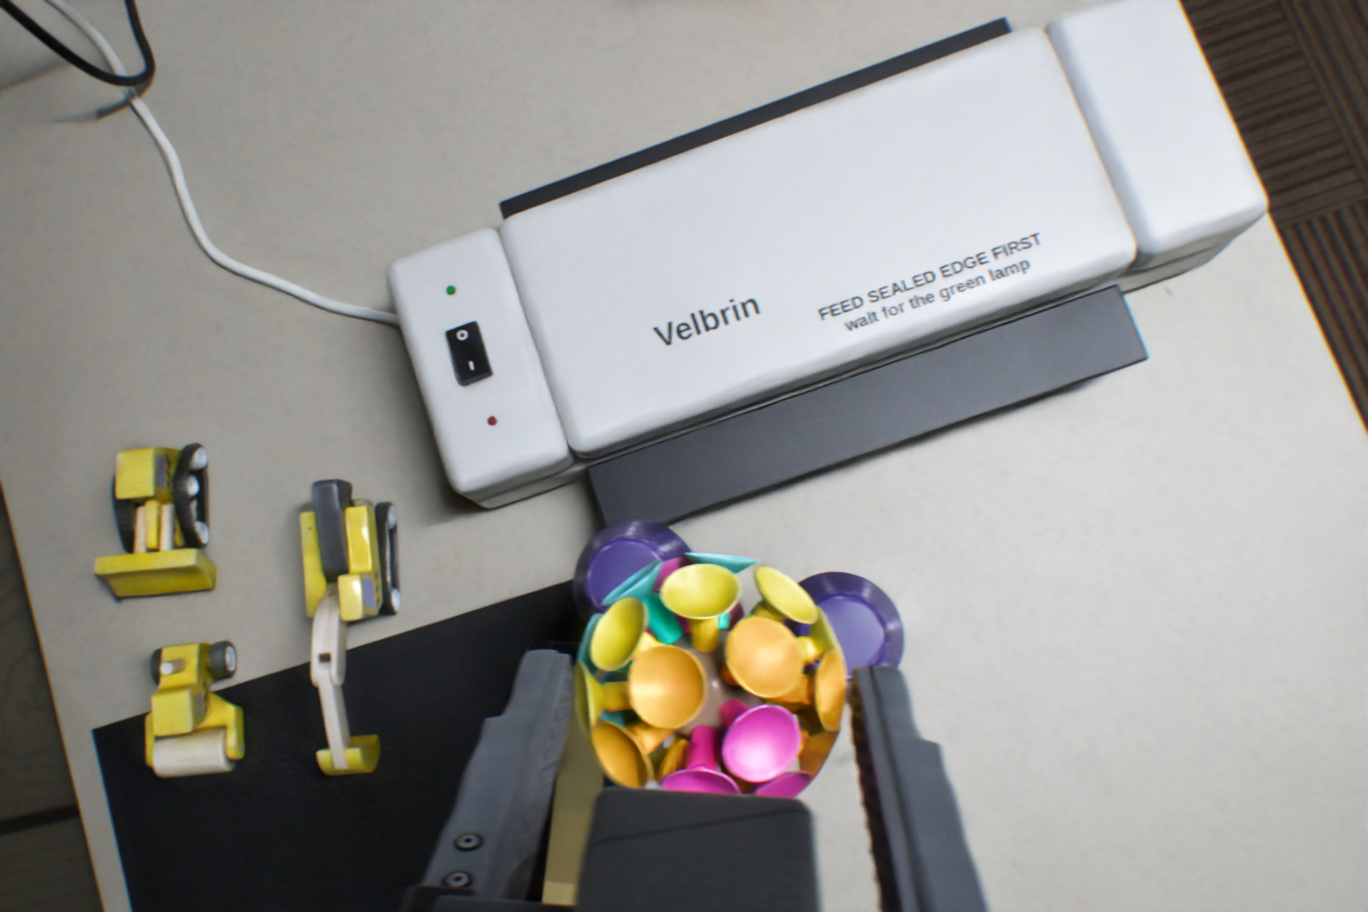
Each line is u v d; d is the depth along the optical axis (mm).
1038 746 551
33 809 579
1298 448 553
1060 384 532
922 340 522
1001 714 555
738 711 282
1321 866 528
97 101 662
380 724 592
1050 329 536
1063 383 532
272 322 630
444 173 628
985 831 549
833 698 291
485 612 593
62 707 618
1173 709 545
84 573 626
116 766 608
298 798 593
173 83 657
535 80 628
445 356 536
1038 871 544
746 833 173
